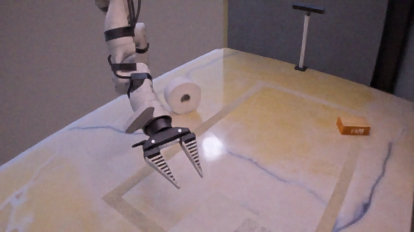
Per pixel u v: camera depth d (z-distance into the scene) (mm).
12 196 672
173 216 654
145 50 1042
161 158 562
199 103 1060
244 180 756
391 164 770
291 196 698
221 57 1562
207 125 987
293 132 941
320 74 1365
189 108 1052
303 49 1352
